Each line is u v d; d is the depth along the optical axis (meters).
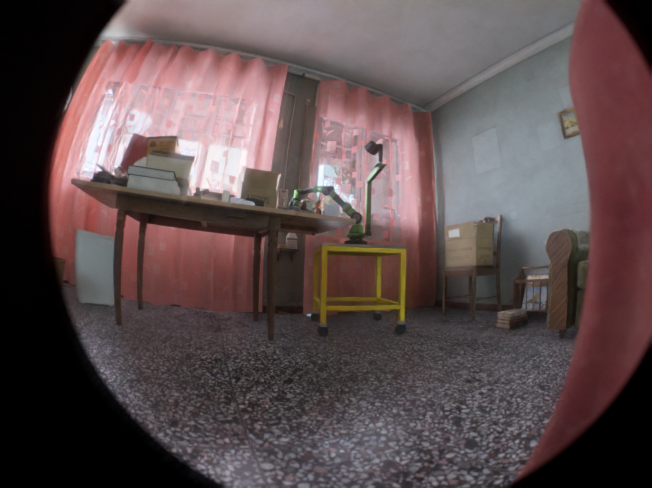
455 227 2.439
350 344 1.472
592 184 0.238
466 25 2.133
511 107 2.522
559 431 0.171
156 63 1.909
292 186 2.652
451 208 3.160
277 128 2.669
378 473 0.362
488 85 2.801
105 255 1.258
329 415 0.631
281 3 1.919
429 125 3.480
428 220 3.220
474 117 2.973
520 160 2.408
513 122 2.498
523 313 1.682
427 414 0.631
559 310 1.140
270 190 1.923
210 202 1.297
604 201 0.211
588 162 0.251
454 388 0.803
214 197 1.866
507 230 2.464
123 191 1.043
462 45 2.422
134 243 1.634
